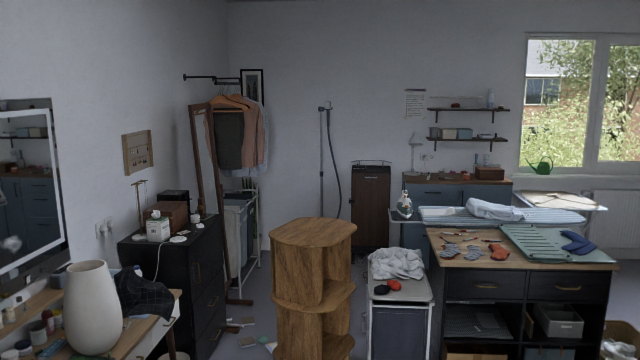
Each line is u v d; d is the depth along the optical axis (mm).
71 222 2150
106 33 2415
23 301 1830
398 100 4584
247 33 4586
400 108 4598
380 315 2489
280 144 4788
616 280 4165
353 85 4595
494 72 4442
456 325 2649
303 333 2326
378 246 4767
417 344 2505
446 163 4668
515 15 4316
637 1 4183
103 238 2428
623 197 4472
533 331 2570
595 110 4465
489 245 2593
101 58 2376
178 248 2510
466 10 4350
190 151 3666
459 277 2421
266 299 3869
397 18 4424
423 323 2480
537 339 2487
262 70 4624
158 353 2671
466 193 4277
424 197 4322
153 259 2547
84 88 2234
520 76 4469
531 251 2449
